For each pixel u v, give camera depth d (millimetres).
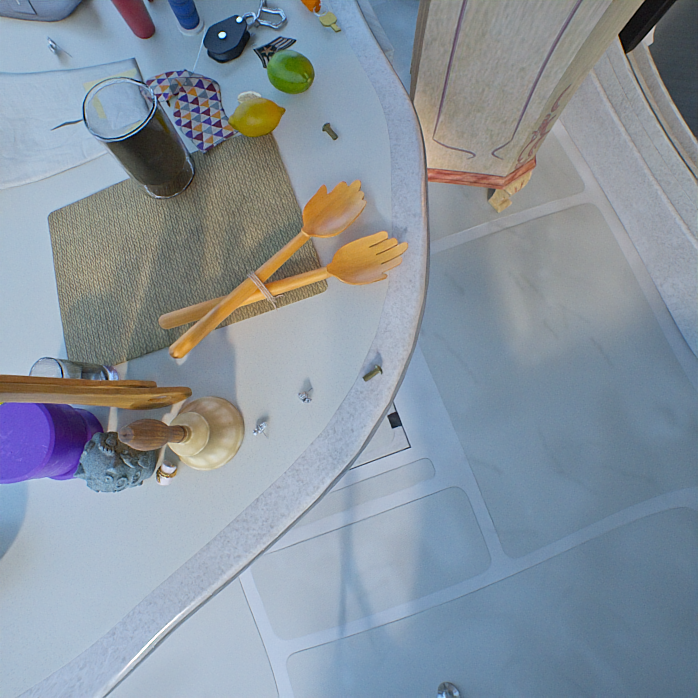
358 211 459
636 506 1050
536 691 974
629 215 1175
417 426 1122
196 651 1017
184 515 410
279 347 442
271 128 473
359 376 433
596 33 671
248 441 423
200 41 541
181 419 374
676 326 1149
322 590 1042
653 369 1124
